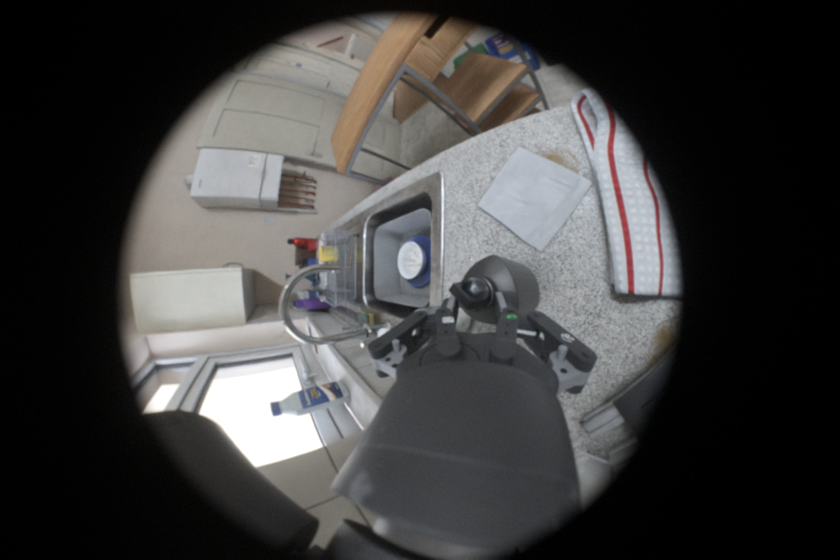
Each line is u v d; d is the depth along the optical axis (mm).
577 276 193
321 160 1319
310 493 144
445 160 359
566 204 189
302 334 417
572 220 188
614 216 129
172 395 304
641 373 111
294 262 1490
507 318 101
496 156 264
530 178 223
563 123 154
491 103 558
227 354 679
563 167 176
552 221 210
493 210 286
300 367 705
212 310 689
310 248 1267
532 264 247
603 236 156
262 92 808
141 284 401
